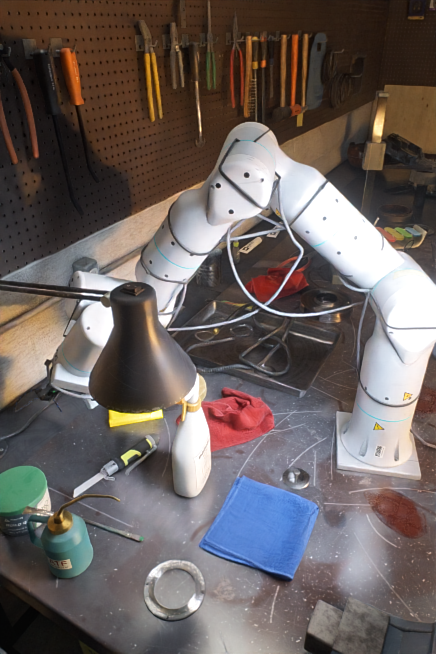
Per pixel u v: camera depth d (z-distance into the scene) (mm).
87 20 1127
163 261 882
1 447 1113
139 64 1317
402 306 831
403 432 1016
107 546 902
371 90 3499
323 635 670
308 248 2096
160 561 876
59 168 1167
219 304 1617
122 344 617
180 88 1506
